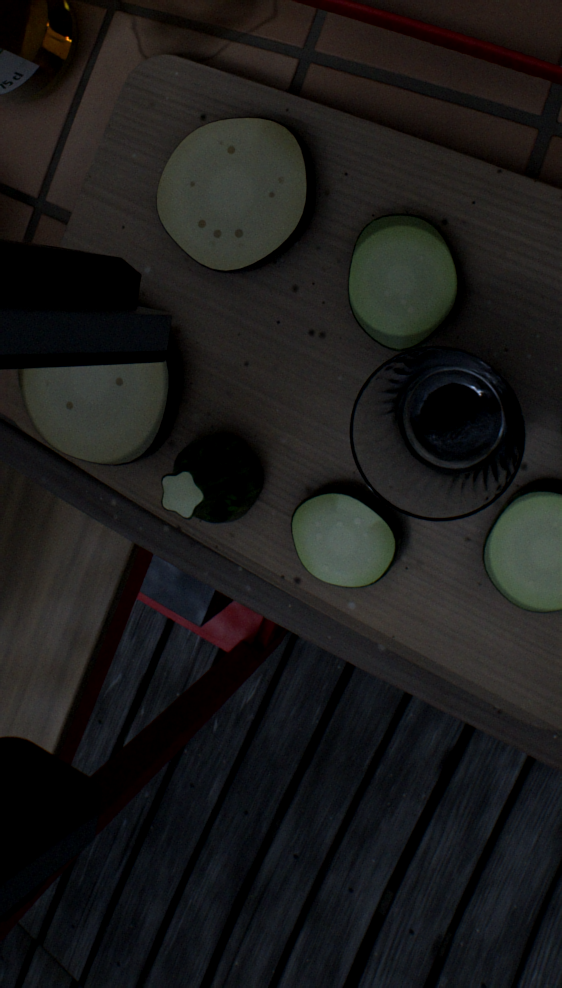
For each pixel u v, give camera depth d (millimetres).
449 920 1040
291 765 1173
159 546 369
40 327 91
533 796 1024
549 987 979
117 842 1271
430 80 350
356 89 363
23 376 379
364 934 1085
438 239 314
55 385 371
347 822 1152
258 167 346
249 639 1088
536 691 278
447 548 301
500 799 1041
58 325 93
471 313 312
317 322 338
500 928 1012
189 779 1237
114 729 1306
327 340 335
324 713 1172
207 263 350
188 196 358
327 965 1099
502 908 1015
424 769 1092
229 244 347
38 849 96
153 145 382
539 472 292
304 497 328
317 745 1189
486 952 1015
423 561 304
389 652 319
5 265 91
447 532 303
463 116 342
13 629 549
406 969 1053
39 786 108
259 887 1159
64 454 378
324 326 336
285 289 346
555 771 1018
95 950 1296
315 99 371
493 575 284
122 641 1326
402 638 302
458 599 296
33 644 541
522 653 283
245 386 346
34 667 538
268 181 344
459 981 1023
